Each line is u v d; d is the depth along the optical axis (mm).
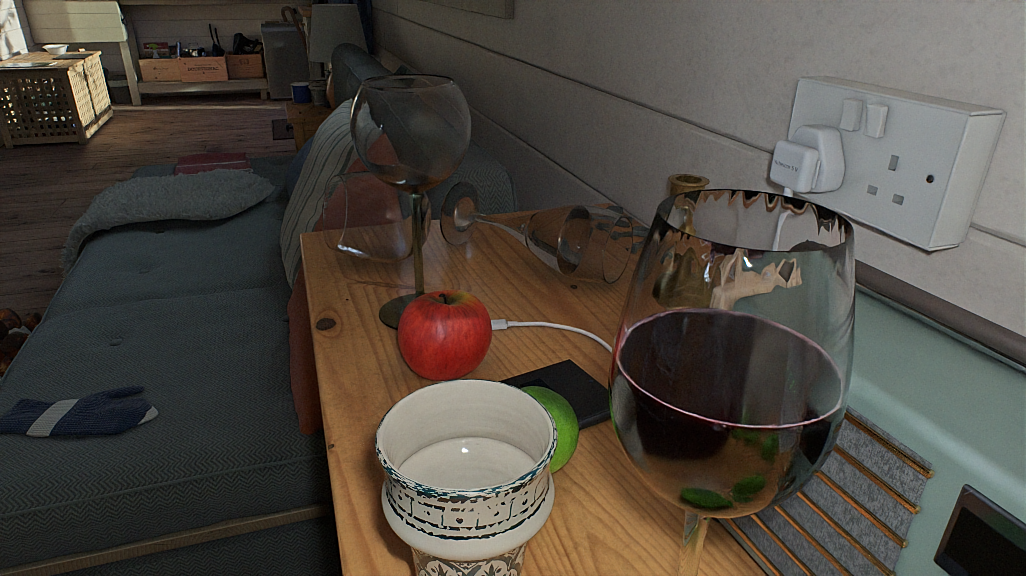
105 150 4346
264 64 6327
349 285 674
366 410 483
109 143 4517
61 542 928
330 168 1378
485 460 333
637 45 805
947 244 432
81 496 931
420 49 2018
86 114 4584
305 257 738
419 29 1993
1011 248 413
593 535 378
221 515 993
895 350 294
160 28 5945
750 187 639
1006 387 268
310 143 1964
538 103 1141
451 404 323
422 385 513
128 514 943
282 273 1556
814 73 544
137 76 5978
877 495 268
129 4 5429
